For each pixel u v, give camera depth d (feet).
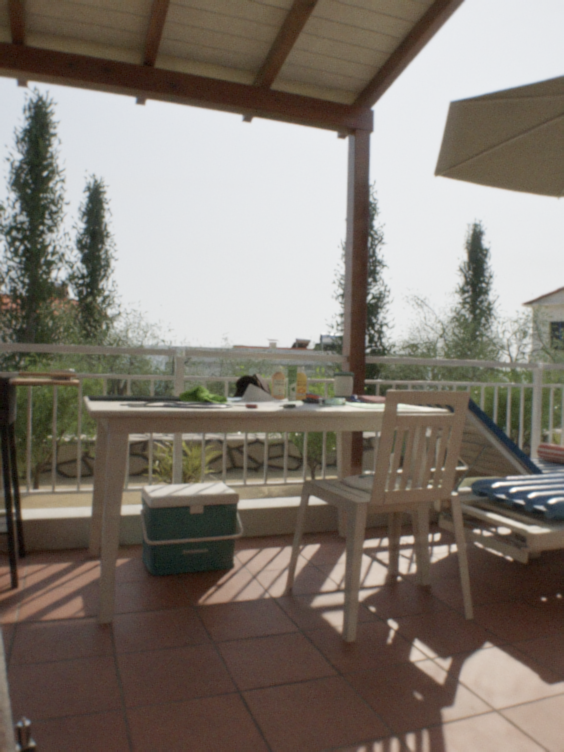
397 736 4.446
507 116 9.712
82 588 7.330
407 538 10.053
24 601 6.828
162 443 15.628
